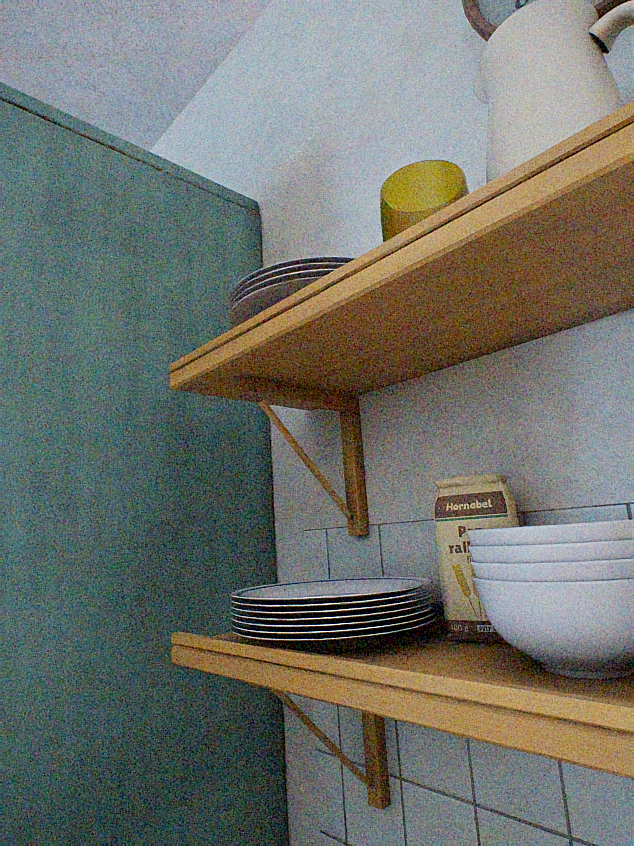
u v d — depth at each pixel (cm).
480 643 50.4
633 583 33.6
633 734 26.9
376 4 81.4
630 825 46.5
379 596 49.6
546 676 38.0
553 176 32.7
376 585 63.2
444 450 64.6
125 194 79.8
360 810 68.0
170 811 66.7
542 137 40.1
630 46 53.3
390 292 43.9
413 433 68.3
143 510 72.0
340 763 71.2
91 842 60.3
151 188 83.2
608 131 30.6
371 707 38.8
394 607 50.3
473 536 41.0
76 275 72.2
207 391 68.7
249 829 73.2
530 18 43.1
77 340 70.5
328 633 47.4
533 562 36.0
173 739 68.7
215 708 73.4
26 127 71.6
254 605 50.2
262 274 56.5
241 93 108.4
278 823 76.4
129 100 124.0
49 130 73.7
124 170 80.6
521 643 37.6
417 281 42.3
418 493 66.8
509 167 42.0
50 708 60.1
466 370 63.5
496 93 45.1
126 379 74.1
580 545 34.5
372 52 81.0
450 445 64.1
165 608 71.4
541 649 36.5
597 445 51.9
